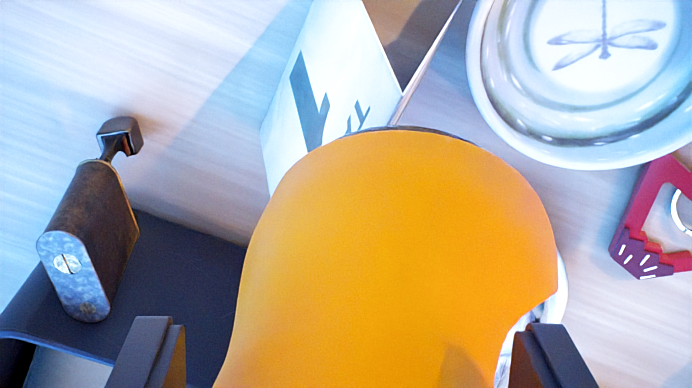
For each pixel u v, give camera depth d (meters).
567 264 0.352
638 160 0.297
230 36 0.303
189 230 0.345
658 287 0.356
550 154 0.298
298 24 0.300
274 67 0.309
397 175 0.170
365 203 0.165
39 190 0.344
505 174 0.184
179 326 0.126
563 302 0.334
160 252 0.325
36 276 0.293
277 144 0.297
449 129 0.320
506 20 0.283
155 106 0.321
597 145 0.302
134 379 0.110
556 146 0.300
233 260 0.340
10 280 0.371
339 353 0.135
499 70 0.292
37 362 0.331
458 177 0.173
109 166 0.290
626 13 0.284
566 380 0.114
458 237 0.161
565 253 0.349
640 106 0.300
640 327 0.369
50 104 0.323
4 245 0.361
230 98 0.317
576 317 0.368
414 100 0.314
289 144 0.283
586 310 0.365
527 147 0.296
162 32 0.304
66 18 0.303
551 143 0.300
